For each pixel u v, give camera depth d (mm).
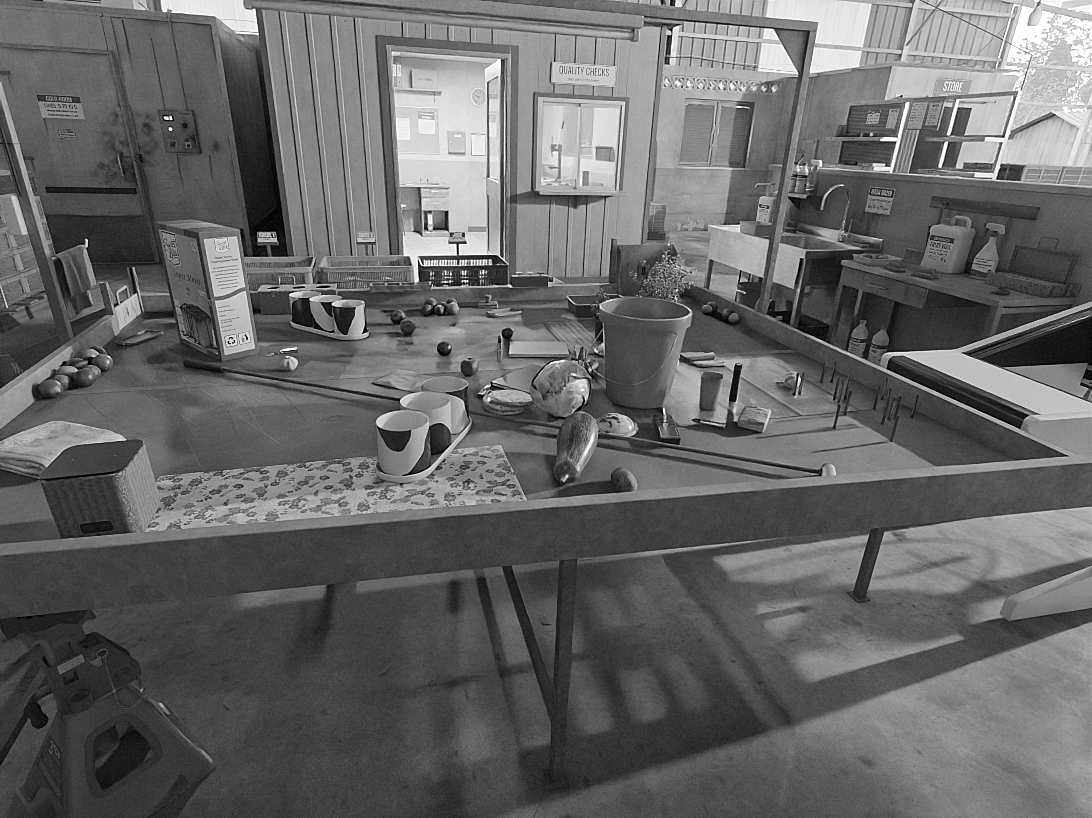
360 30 5142
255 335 2110
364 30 5153
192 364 1971
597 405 1816
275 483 1351
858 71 9149
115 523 1115
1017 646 1967
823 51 10791
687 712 1693
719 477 1445
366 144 5475
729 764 1556
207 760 1504
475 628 1955
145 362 2019
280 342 2258
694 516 1251
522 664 1828
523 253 6222
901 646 1948
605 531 1220
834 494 1305
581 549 1226
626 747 1589
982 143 9415
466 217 10104
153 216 6815
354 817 1405
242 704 1670
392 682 1752
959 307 3393
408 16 1885
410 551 1146
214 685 1724
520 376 1975
